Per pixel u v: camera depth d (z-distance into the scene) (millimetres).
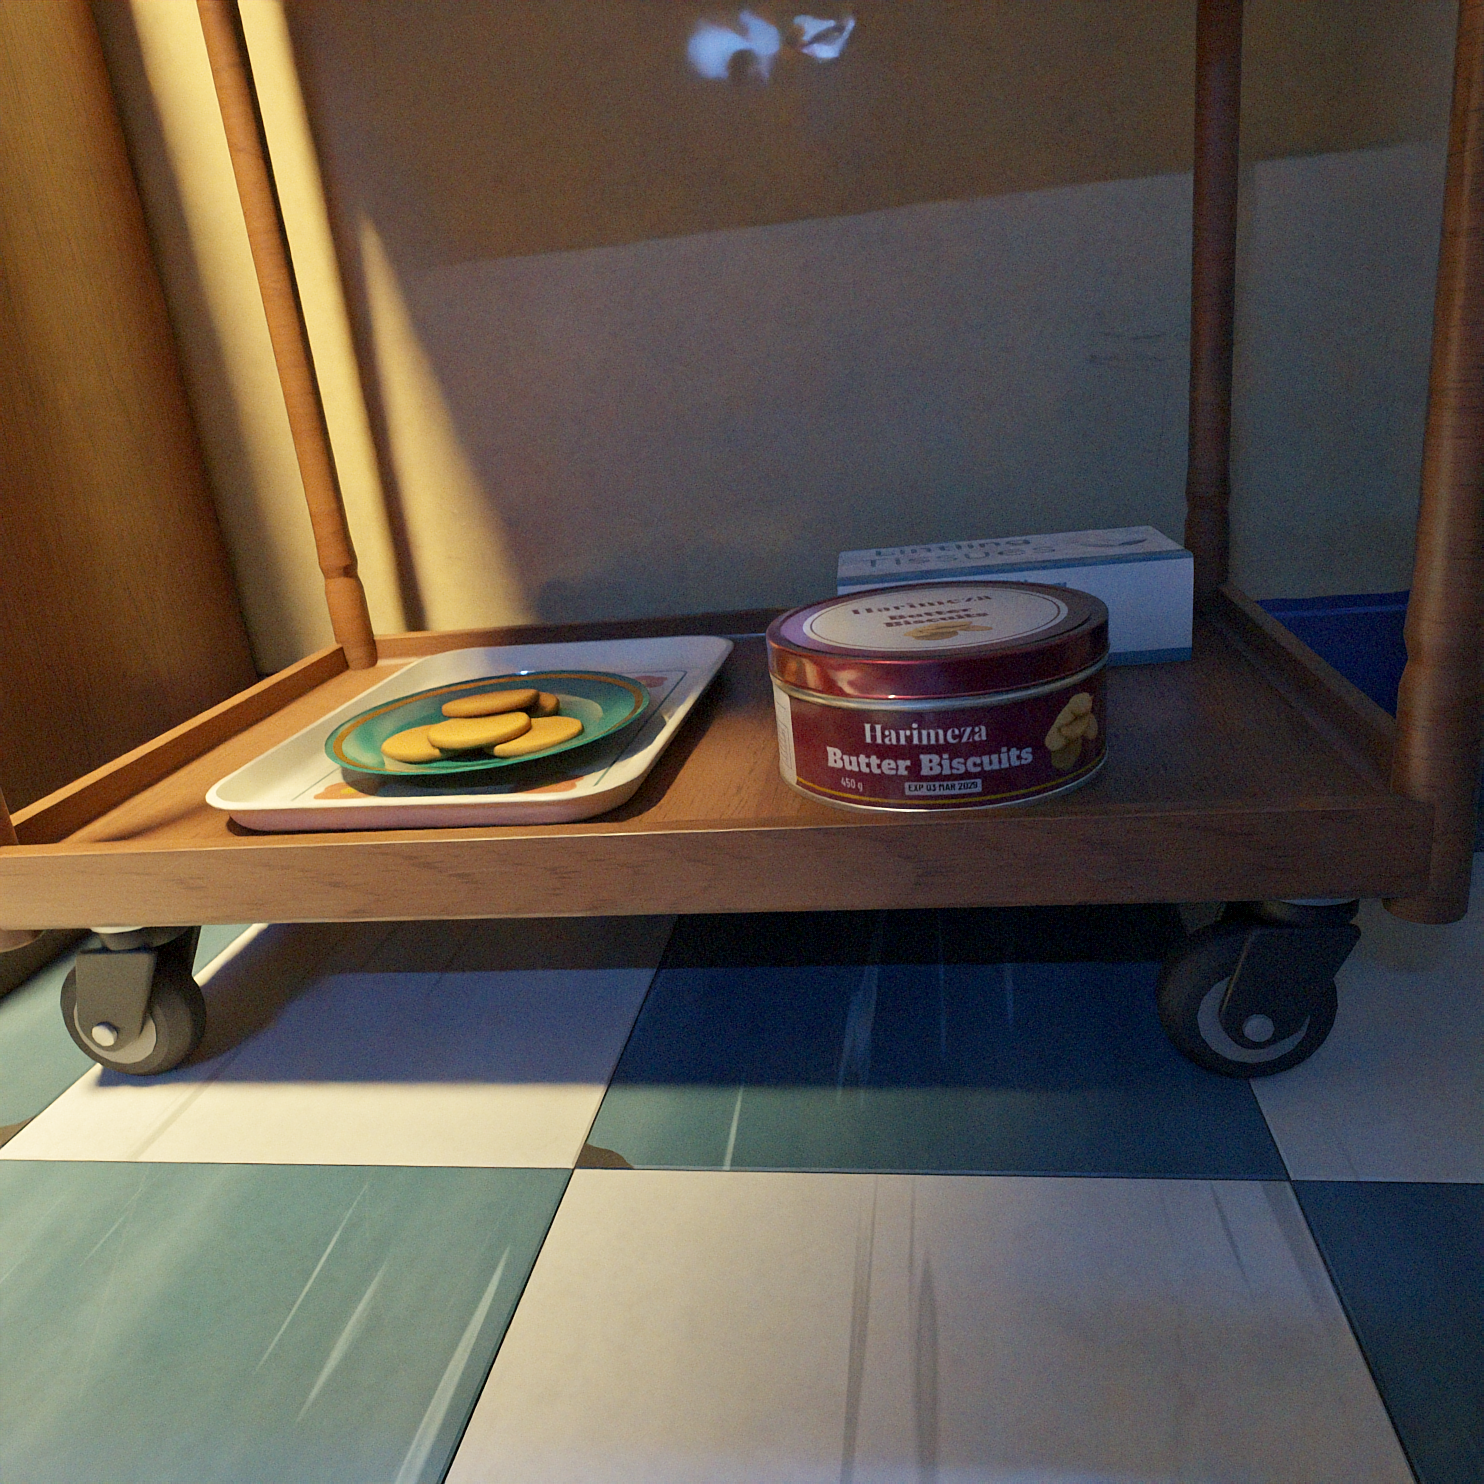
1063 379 859
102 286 854
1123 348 845
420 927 767
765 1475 370
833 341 874
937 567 736
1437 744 434
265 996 700
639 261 876
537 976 689
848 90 817
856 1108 540
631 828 500
